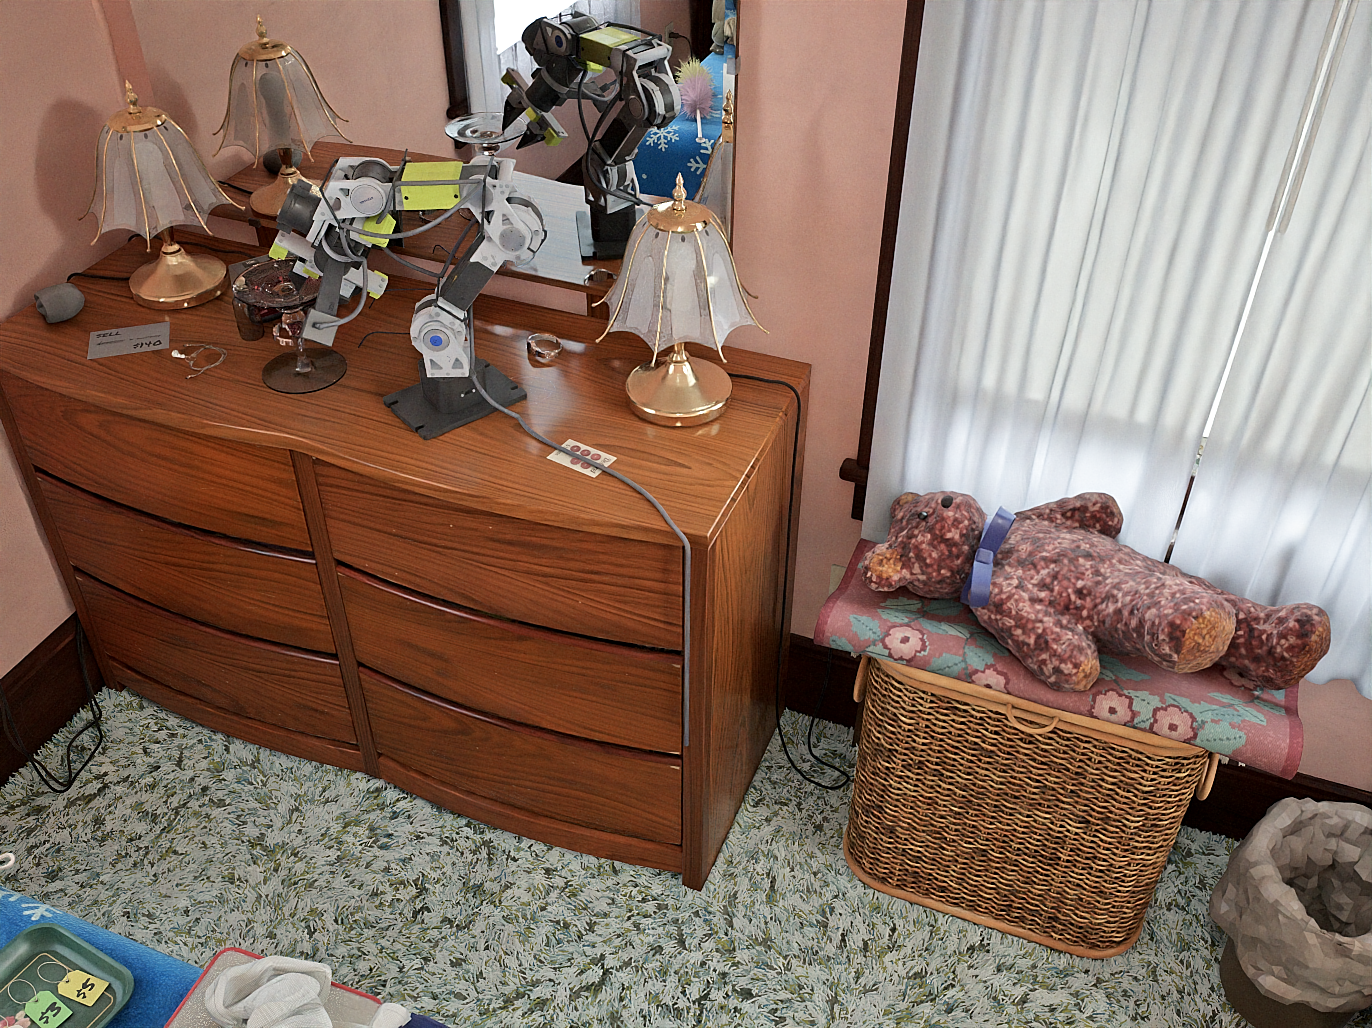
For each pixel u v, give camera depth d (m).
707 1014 2.078
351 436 1.898
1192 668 1.692
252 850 2.317
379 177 1.721
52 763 2.458
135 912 2.210
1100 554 1.843
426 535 1.896
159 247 2.347
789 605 2.368
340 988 1.378
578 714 2.029
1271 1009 2.003
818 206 1.924
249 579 2.136
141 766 2.452
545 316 2.168
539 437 1.890
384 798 2.405
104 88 2.256
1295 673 1.785
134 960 1.428
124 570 2.269
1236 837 2.340
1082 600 1.806
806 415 2.119
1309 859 2.037
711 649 1.898
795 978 2.128
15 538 2.314
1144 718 1.774
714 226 1.784
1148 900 2.099
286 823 2.355
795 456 2.068
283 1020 1.250
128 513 2.156
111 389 1.988
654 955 2.160
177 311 2.171
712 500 1.789
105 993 1.387
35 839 2.319
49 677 2.452
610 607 1.864
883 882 2.237
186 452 1.992
